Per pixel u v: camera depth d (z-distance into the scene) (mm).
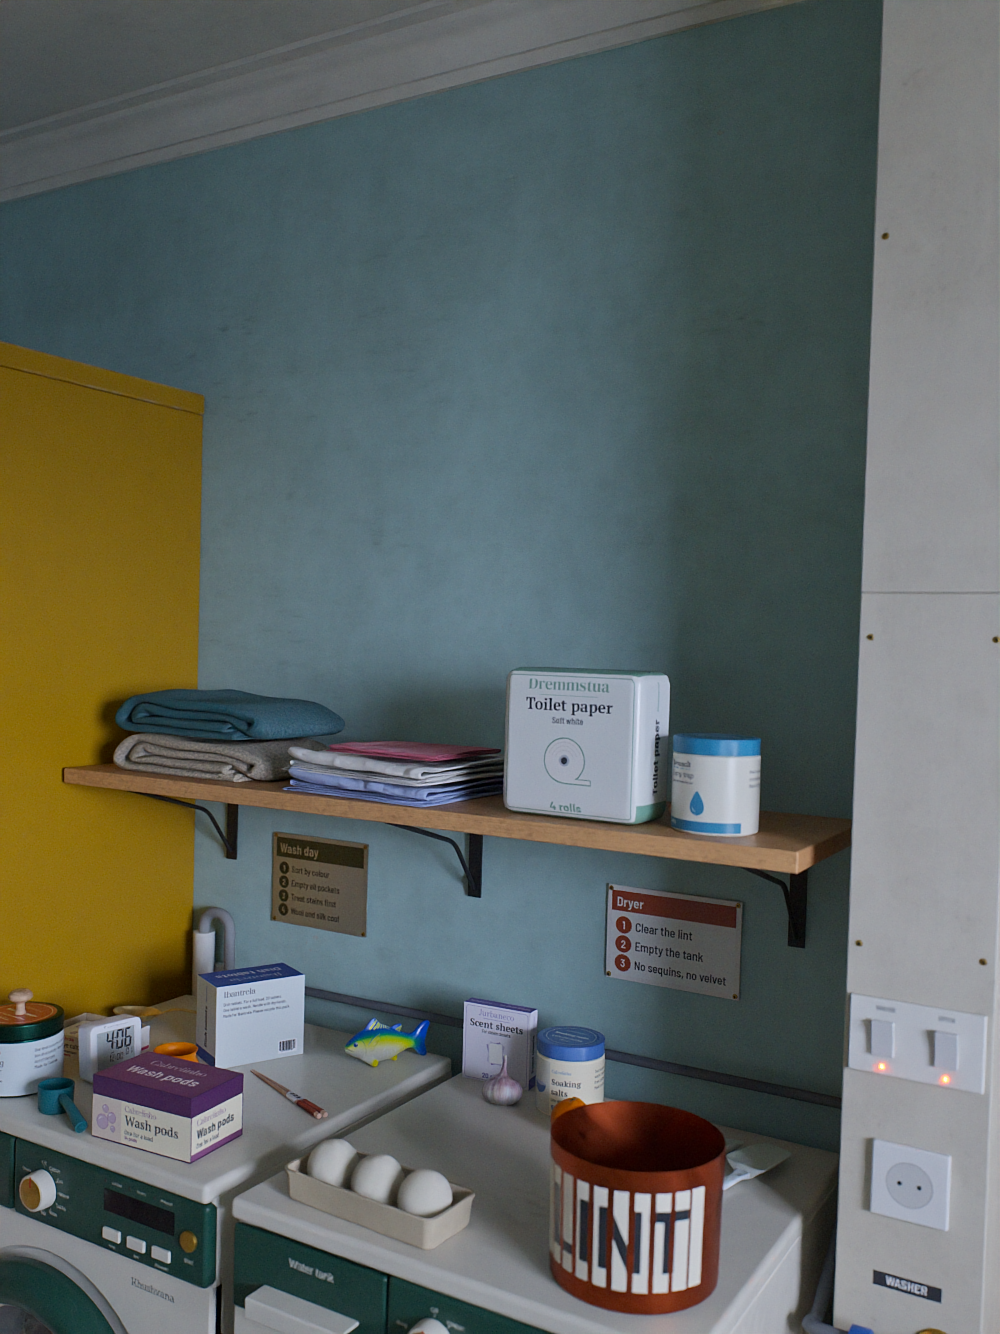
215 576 2271
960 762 1303
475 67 1943
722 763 1467
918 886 1328
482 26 1901
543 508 1907
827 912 1682
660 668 1807
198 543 2282
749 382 1730
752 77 1722
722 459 1753
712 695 1765
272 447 2195
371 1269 1348
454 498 1993
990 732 1287
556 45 1866
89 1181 1576
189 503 2258
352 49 2009
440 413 2005
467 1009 1861
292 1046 1932
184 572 2254
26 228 2537
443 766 1731
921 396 1319
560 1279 1263
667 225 1792
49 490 1985
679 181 1782
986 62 1281
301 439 2159
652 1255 1210
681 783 1495
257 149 2204
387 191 2055
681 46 1777
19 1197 1650
